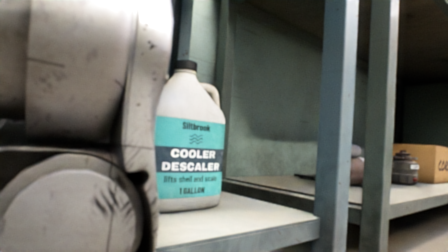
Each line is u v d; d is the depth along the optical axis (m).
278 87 1.536
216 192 0.626
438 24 1.365
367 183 0.748
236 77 1.352
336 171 0.588
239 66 1.362
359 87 2.090
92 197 0.125
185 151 0.569
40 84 0.109
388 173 0.739
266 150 1.487
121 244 0.130
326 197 0.599
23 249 0.113
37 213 0.115
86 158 0.132
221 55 1.215
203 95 0.616
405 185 1.404
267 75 1.482
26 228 0.113
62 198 0.119
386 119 0.727
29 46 0.102
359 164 1.140
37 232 0.115
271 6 1.320
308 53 1.698
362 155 2.135
